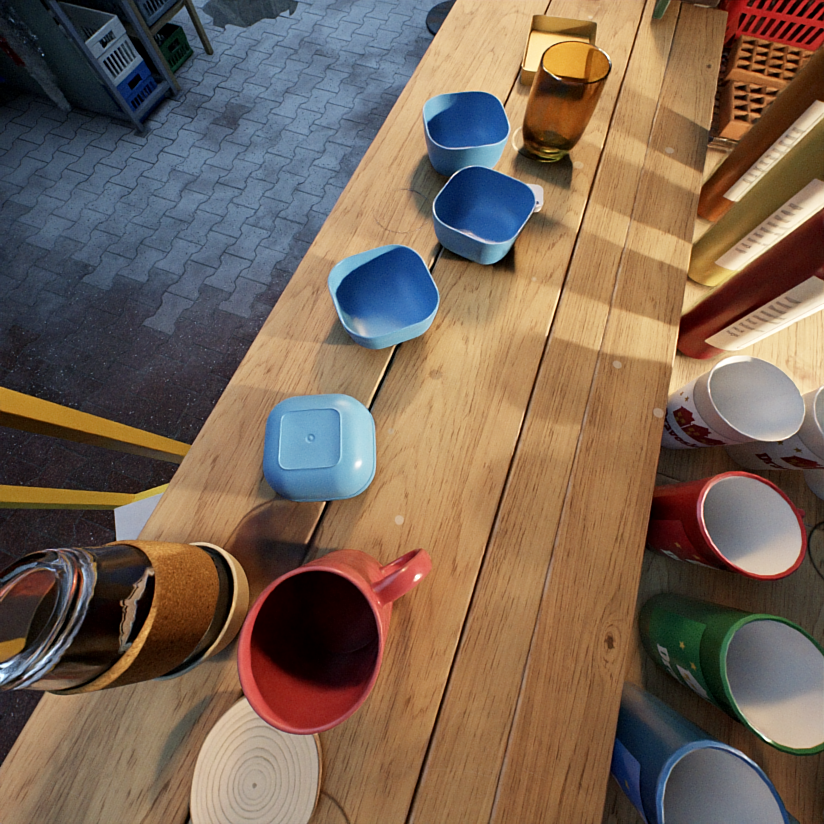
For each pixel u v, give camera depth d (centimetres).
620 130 43.4
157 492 100.9
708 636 23.4
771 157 36.1
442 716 24.4
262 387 32.5
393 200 39.8
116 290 150.0
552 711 24.4
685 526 25.9
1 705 102.8
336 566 19.2
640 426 31.1
